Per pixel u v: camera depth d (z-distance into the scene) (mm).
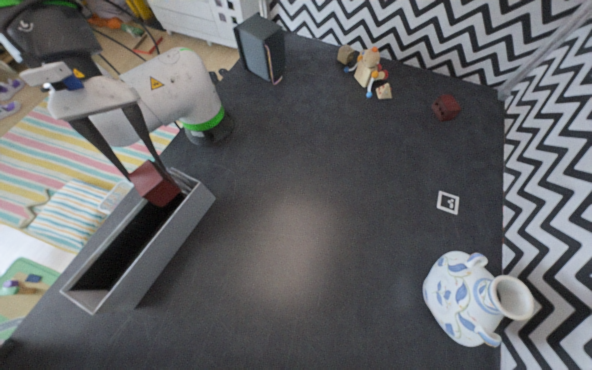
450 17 730
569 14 626
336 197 647
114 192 1436
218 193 641
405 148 729
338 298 535
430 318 522
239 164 684
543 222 514
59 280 533
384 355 489
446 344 501
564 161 518
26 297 1290
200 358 477
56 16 286
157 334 493
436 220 626
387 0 754
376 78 829
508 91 819
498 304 337
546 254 481
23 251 1400
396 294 542
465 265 431
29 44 280
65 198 1445
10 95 1921
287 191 651
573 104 550
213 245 579
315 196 646
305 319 514
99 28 2377
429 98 829
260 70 813
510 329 498
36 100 1927
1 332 1216
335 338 500
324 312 521
